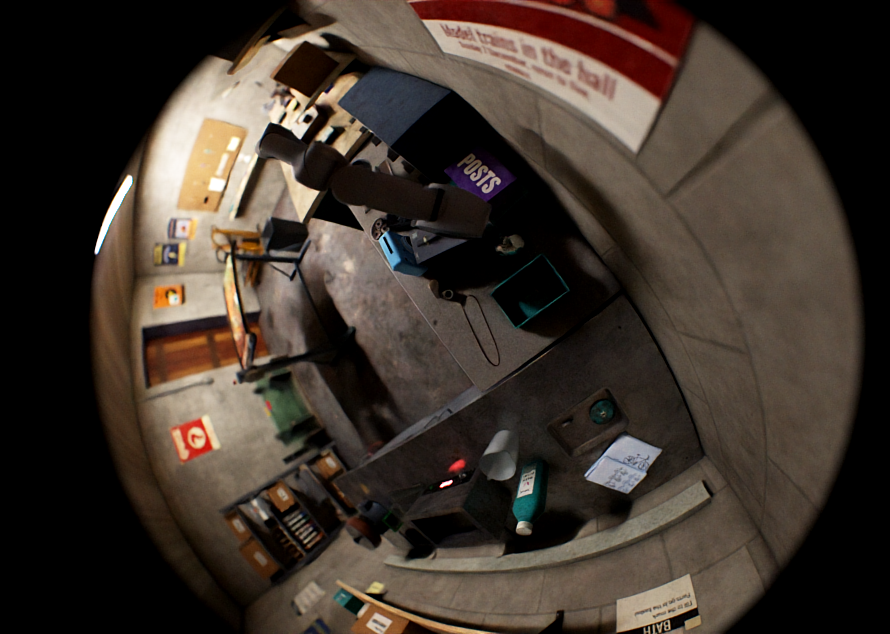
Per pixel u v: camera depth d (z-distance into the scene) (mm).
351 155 676
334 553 1224
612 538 424
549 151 283
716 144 56
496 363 616
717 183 79
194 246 1448
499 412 635
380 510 924
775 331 84
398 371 1814
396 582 686
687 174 102
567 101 144
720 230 107
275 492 1393
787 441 72
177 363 1245
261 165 1605
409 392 1810
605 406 517
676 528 313
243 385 1957
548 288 539
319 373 2252
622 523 451
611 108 111
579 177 280
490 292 592
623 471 520
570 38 62
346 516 1822
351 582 746
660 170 128
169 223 831
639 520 415
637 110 91
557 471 603
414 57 217
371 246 1732
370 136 657
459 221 339
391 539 1030
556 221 508
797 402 60
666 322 351
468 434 681
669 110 68
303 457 2159
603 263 488
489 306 599
